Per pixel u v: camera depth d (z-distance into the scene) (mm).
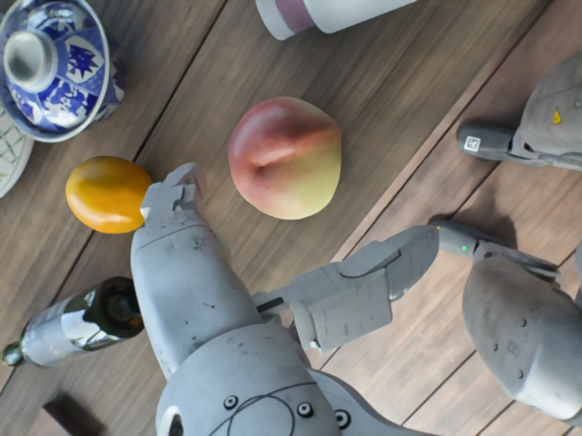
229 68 337
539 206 926
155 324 143
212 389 110
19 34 298
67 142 397
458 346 1008
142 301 153
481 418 1006
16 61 309
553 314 333
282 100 264
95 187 311
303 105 264
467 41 280
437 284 1011
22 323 439
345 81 308
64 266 413
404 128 298
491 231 962
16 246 431
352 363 1098
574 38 877
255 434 94
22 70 308
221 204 350
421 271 190
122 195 318
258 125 255
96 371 412
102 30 299
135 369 396
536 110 425
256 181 262
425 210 1004
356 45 303
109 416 411
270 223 338
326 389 112
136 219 332
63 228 409
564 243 917
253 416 99
